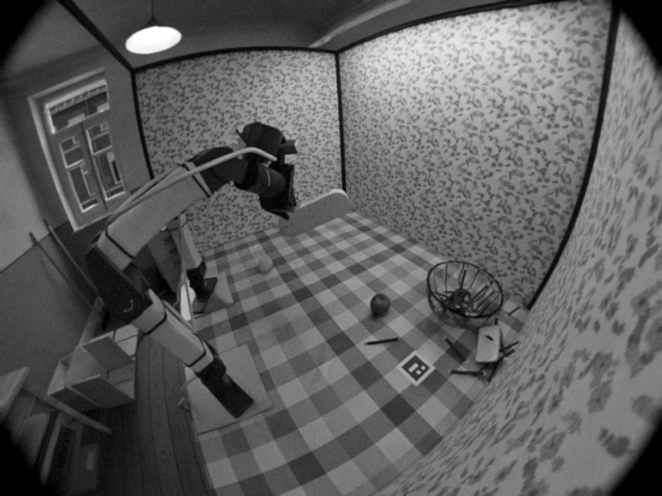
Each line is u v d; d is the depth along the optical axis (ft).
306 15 4.769
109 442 1.867
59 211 3.589
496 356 1.341
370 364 1.675
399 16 3.413
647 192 0.172
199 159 0.824
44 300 2.555
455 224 2.590
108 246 0.609
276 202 1.447
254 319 2.182
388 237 3.477
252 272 2.904
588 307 0.367
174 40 2.348
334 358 1.757
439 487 0.378
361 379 1.562
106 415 2.355
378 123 3.101
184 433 2.667
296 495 0.772
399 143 2.920
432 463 0.689
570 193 1.170
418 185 2.922
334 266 2.915
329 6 4.239
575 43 0.540
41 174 2.732
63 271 3.697
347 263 2.953
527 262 1.797
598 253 0.441
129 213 0.680
